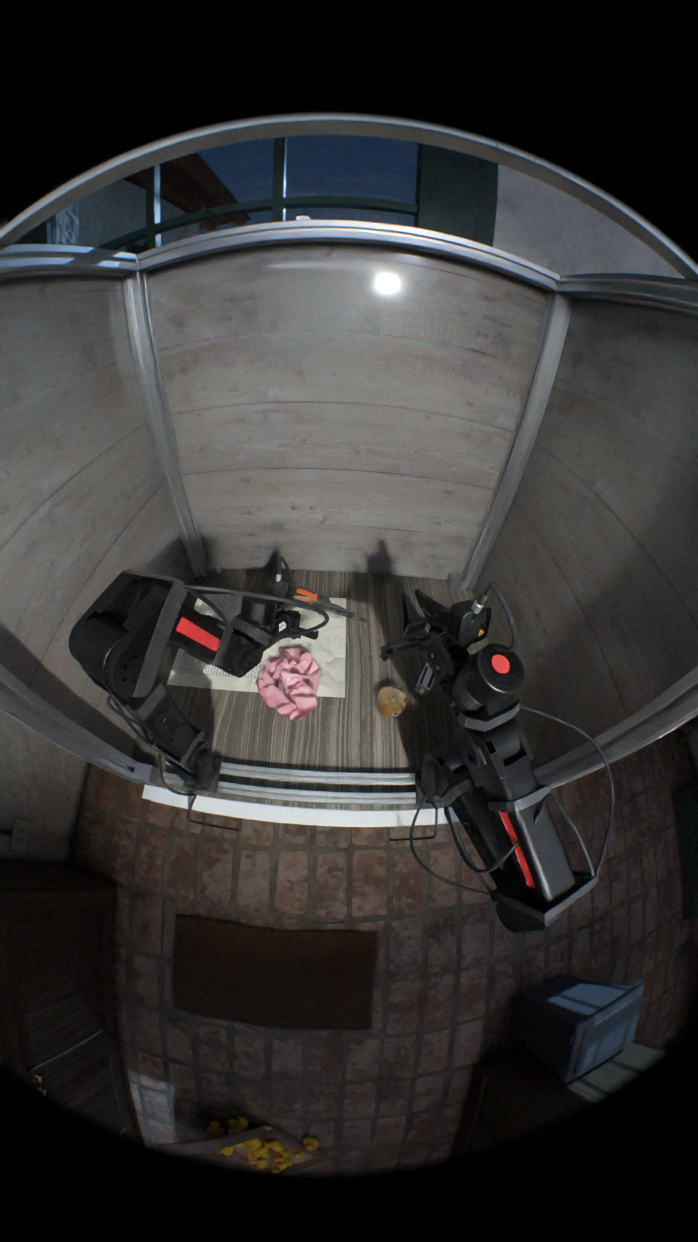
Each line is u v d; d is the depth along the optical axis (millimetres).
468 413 504
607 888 814
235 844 1071
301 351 429
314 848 1078
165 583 285
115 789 1149
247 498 723
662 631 248
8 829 627
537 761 509
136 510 550
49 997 266
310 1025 596
